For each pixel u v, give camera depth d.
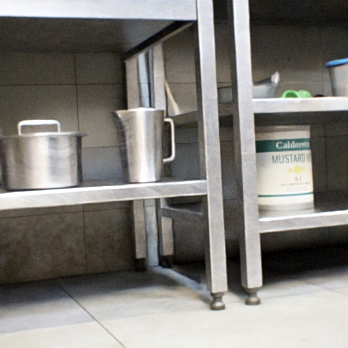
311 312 1.434
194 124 1.923
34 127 2.011
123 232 2.112
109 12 1.400
